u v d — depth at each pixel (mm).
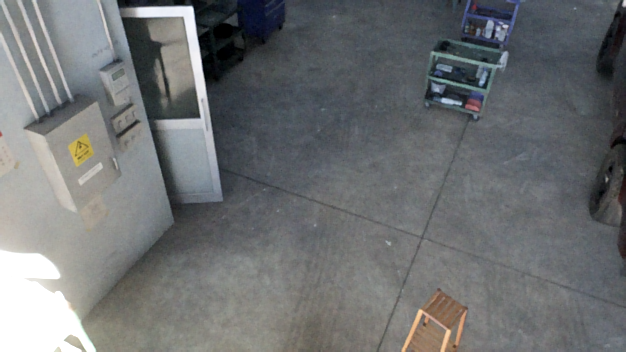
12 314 2854
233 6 6343
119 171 3431
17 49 2639
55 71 2900
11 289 2890
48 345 2821
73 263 3514
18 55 2654
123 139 3547
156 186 4160
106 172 3314
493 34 7553
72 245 3452
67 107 2983
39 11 2641
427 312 2814
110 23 3176
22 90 2738
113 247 3873
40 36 2742
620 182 4215
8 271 3013
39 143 2833
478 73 5846
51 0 2739
